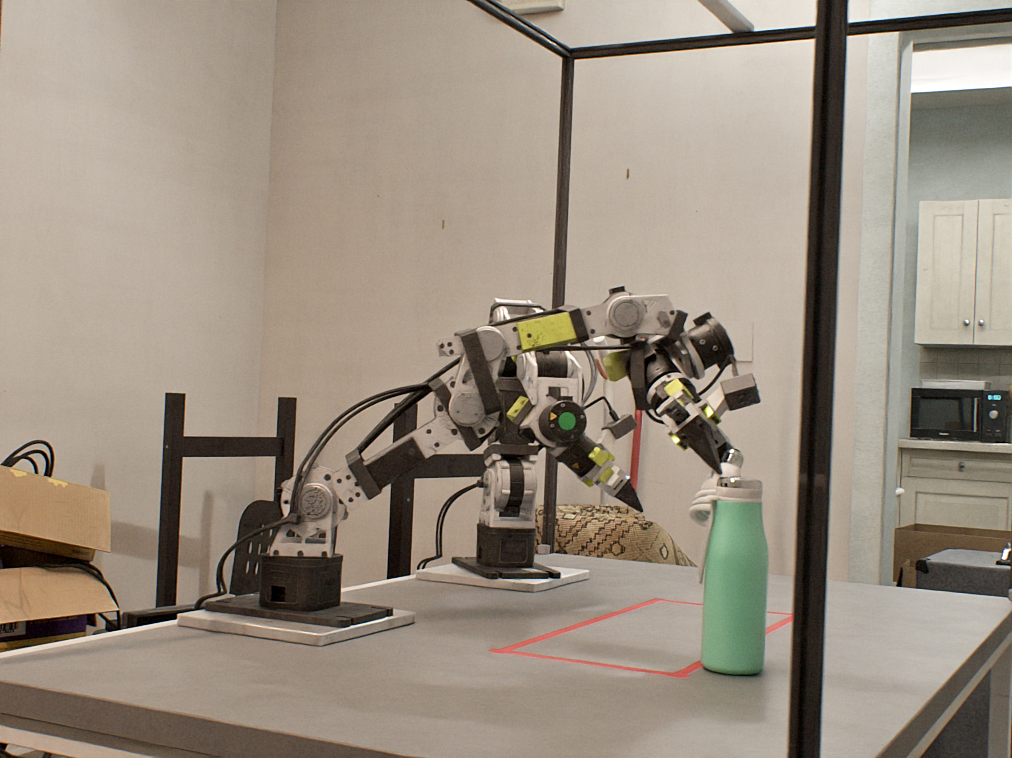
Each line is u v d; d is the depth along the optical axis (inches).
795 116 148.34
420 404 168.79
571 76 104.72
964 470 263.58
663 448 154.02
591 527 120.03
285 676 54.81
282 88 180.08
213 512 172.31
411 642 63.63
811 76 147.67
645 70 156.55
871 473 142.65
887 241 142.71
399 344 170.47
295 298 177.99
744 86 151.09
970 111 286.94
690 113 153.88
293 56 179.43
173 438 148.78
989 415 266.65
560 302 103.99
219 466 173.11
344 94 175.53
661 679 57.39
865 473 142.92
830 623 74.85
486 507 87.02
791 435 147.37
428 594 79.50
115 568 156.50
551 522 103.73
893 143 142.77
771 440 148.36
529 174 162.93
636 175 156.63
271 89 180.57
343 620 63.40
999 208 271.28
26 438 143.68
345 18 175.85
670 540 122.60
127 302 156.93
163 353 162.82
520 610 74.85
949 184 288.40
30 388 143.97
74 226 149.00
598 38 159.39
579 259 159.56
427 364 168.52
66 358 148.53
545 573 84.26
